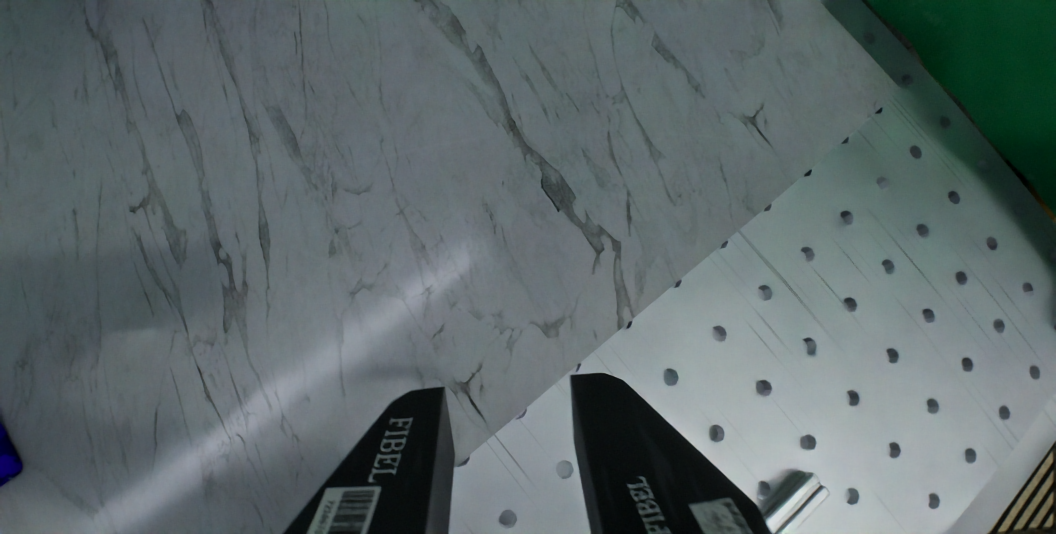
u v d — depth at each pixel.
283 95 0.463
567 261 0.454
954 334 0.474
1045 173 0.500
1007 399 0.466
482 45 0.491
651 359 0.445
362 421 0.412
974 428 0.457
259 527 0.389
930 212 0.499
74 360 0.401
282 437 0.405
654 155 0.482
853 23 0.538
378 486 0.143
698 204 0.476
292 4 0.483
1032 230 0.507
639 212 0.469
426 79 0.478
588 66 0.495
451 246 0.448
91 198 0.429
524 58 0.491
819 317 0.466
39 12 0.461
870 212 0.492
